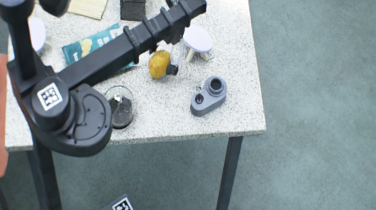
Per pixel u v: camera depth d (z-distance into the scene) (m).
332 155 2.828
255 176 2.768
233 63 2.092
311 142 2.849
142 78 2.050
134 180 2.730
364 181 2.784
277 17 3.114
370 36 3.103
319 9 3.150
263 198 2.728
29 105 1.503
